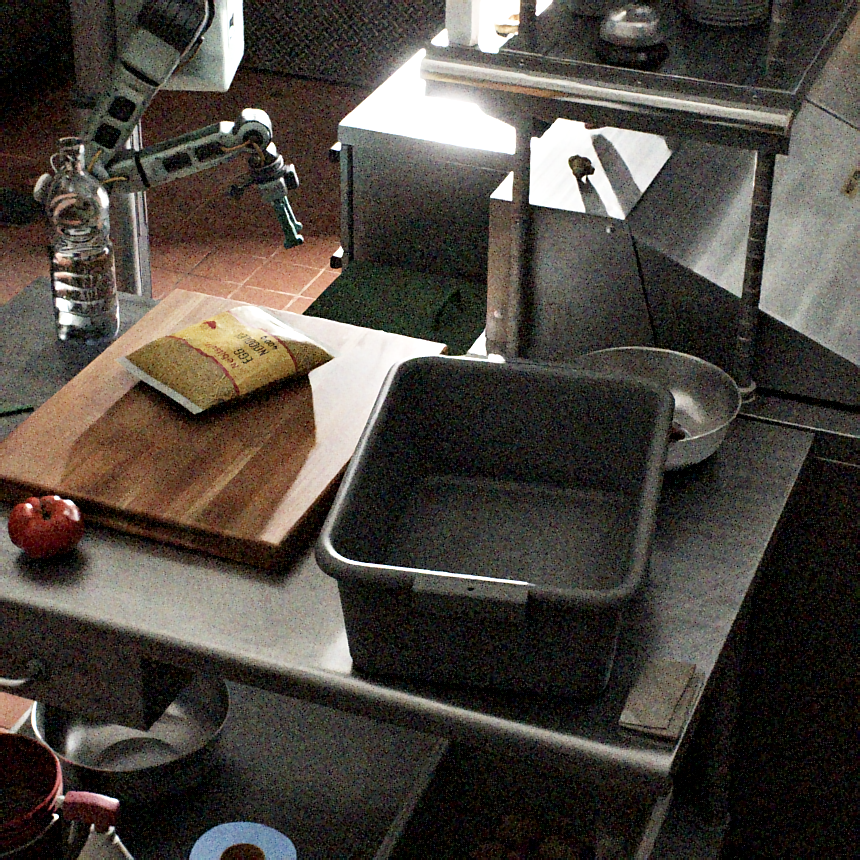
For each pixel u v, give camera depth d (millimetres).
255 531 2383
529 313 2841
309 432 2580
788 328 2706
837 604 2812
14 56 5809
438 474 2555
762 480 2571
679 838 2965
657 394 2429
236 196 3546
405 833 2761
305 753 3119
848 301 2816
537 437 2508
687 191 2878
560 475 2526
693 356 2690
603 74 2554
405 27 5989
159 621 2296
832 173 3100
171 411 2622
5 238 5231
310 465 2512
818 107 3269
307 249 5194
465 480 2551
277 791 3043
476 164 3613
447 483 2548
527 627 2122
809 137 3164
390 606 2141
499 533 2453
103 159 3482
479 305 3625
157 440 2559
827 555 2778
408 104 3758
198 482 2474
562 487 2532
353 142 3687
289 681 2232
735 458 2617
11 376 2779
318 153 5734
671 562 2411
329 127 5900
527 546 2429
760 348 2737
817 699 2908
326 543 2138
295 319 2846
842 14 2732
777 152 2518
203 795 3033
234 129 3507
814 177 3066
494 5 4249
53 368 2800
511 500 2517
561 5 2750
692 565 2406
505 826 2901
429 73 2624
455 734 2177
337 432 2581
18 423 2671
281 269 5091
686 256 2738
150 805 2974
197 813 2998
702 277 2717
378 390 2676
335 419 2609
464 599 2069
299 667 2230
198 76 3547
